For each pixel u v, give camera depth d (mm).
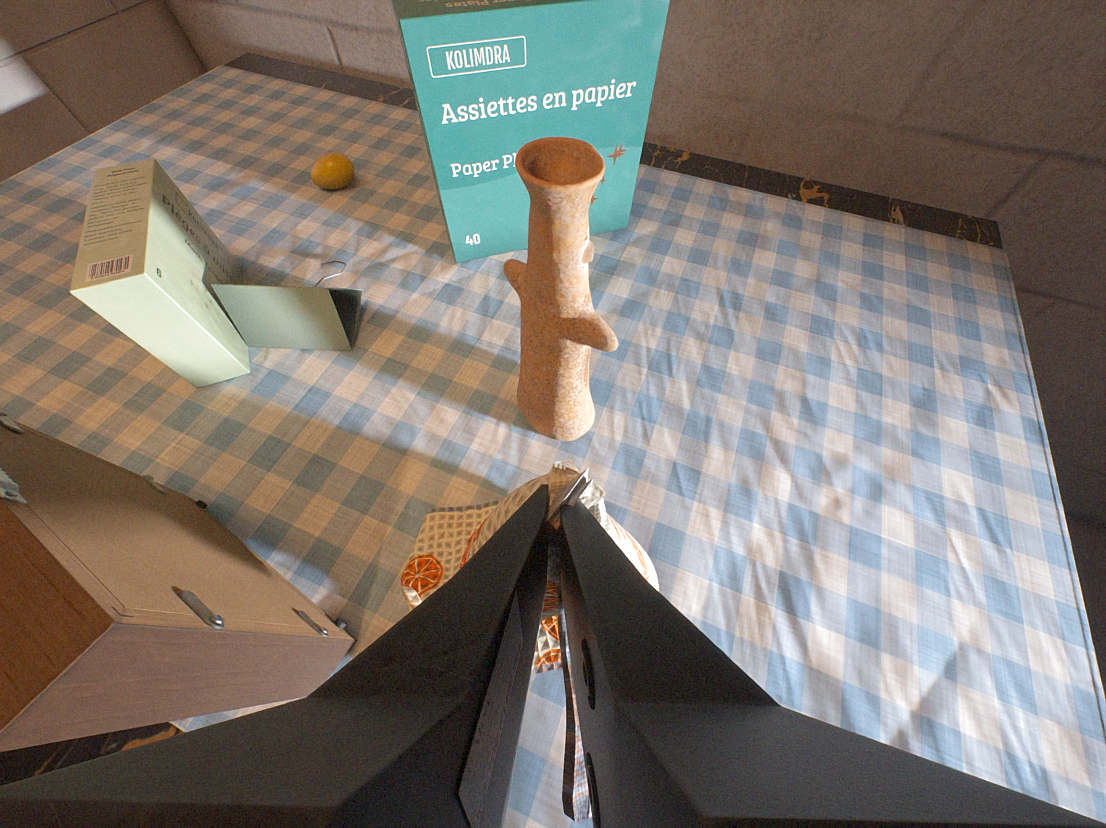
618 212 527
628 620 53
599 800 55
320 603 320
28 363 429
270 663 224
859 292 499
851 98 614
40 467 206
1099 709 293
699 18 602
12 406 404
